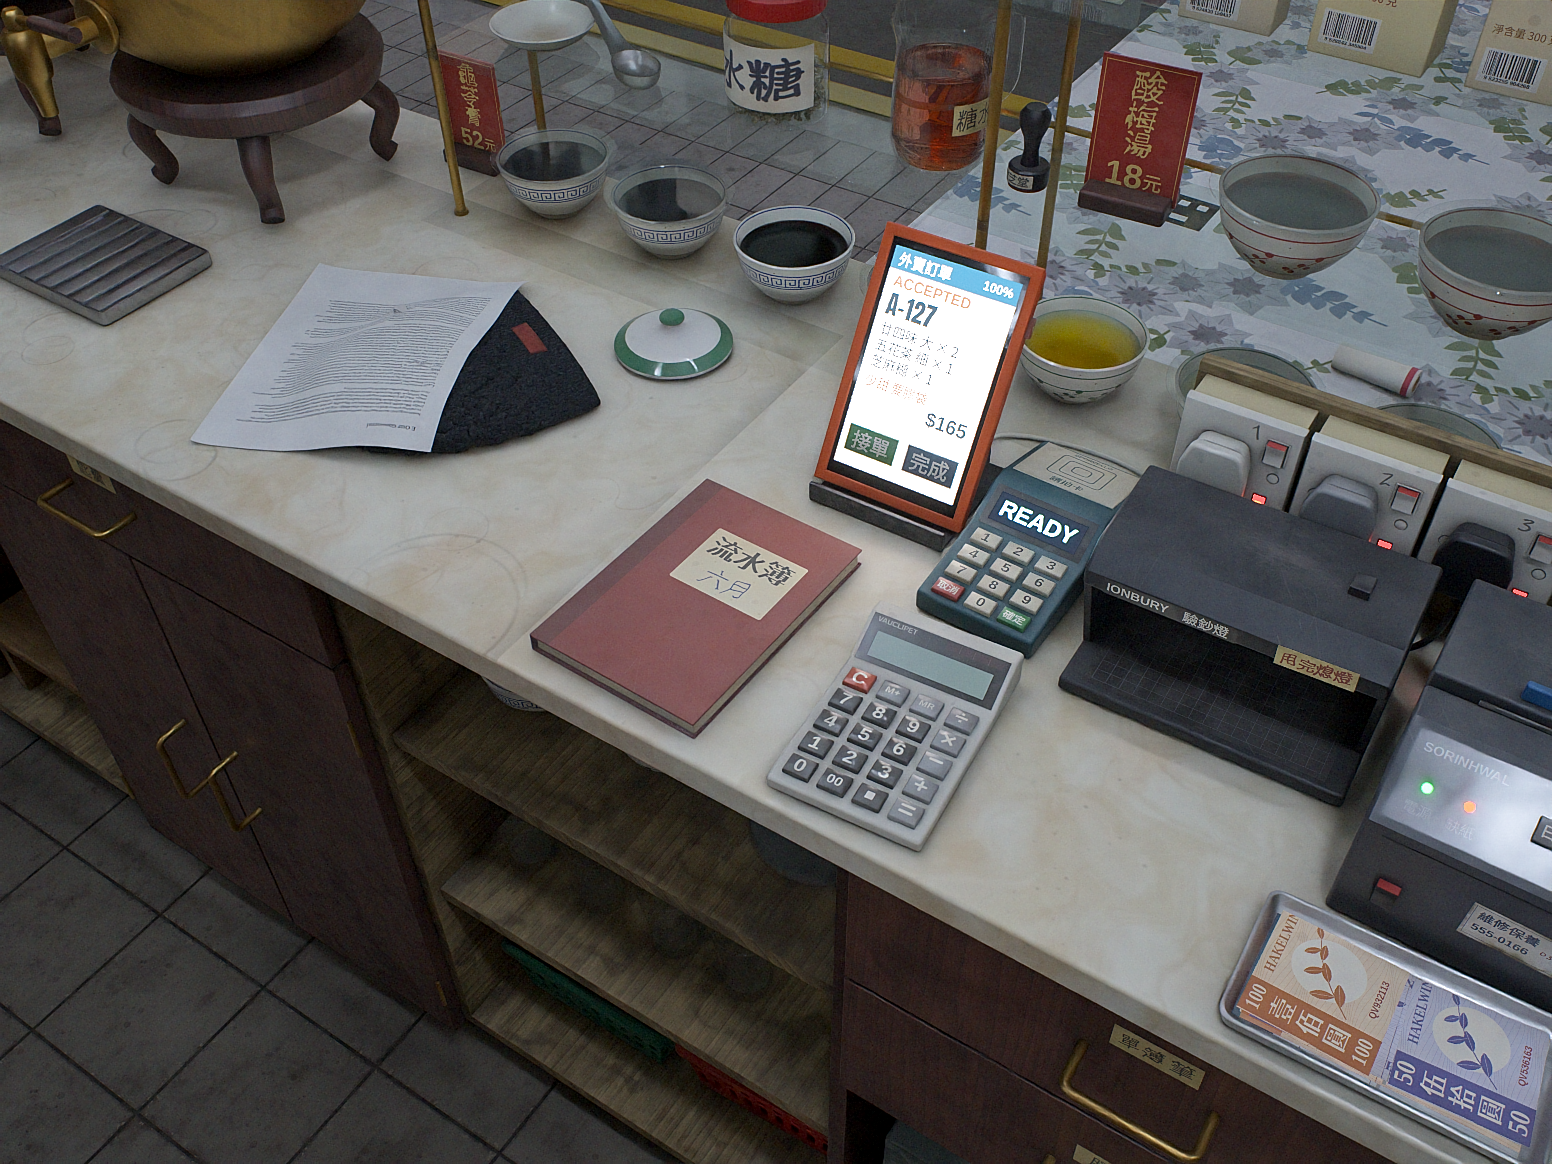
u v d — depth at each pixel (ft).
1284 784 3.083
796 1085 4.477
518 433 3.917
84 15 4.213
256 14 4.210
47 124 5.155
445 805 4.838
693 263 4.594
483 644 3.392
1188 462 3.319
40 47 4.074
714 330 4.221
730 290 4.480
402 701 4.404
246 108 4.428
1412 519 3.168
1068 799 3.057
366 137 5.220
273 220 4.732
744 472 3.843
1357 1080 2.551
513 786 4.268
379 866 4.916
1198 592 2.970
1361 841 2.693
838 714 3.160
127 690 5.302
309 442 3.909
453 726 4.436
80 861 6.486
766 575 3.481
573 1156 5.500
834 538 3.575
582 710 3.264
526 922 4.904
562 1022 5.553
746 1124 5.256
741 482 3.813
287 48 4.378
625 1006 4.696
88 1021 5.916
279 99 4.453
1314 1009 2.675
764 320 4.360
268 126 4.487
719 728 3.203
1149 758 3.136
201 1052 5.815
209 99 4.435
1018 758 3.138
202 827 5.840
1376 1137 2.567
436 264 4.598
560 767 4.318
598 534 3.668
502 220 4.793
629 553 3.540
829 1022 4.630
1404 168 5.598
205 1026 5.898
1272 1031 2.652
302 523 3.705
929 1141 4.069
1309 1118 2.777
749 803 3.095
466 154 5.015
